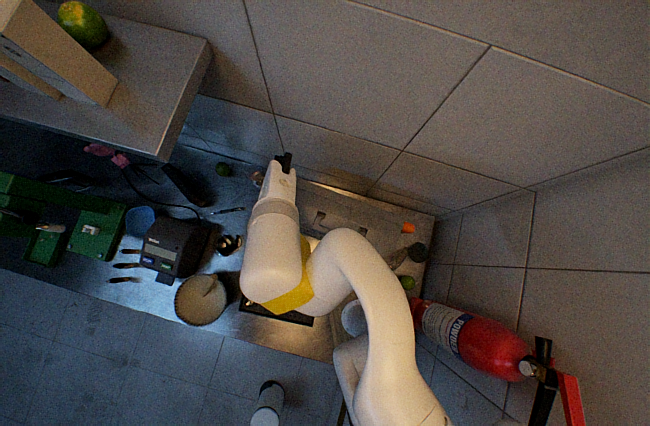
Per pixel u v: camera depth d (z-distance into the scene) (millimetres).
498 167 440
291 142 579
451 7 211
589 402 301
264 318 748
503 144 374
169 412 1478
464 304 611
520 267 474
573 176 398
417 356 762
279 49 313
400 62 284
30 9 200
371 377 201
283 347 740
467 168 474
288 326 749
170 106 306
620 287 304
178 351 1534
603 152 325
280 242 260
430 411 195
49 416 1425
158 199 780
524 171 428
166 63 315
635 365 268
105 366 1491
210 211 785
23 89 297
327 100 390
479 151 410
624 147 304
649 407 245
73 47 244
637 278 289
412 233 818
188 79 314
